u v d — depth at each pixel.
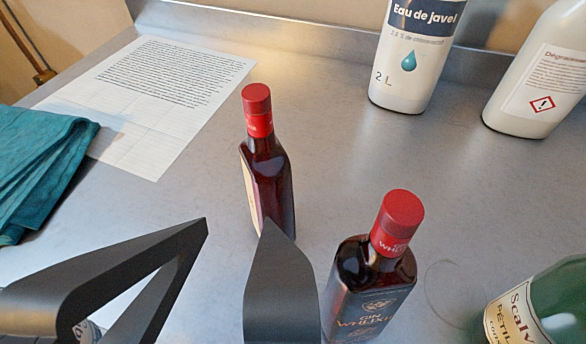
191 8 0.569
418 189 0.356
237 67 0.528
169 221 0.322
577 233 0.321
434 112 0.454
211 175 0.365
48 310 0.067
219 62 0.538
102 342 0.097
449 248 0.307
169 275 0.116
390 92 0.430
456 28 0.355
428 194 0.352
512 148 0.405
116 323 0.102
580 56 0.326
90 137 0.382
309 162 0.382
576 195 0.354
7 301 0.069
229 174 0.367
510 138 0.419
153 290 0.111
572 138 0.421
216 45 0.580
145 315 0.103
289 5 0.524
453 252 0.304
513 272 0.291
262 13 0.538
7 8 0.752
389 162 0.384
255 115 0.183
